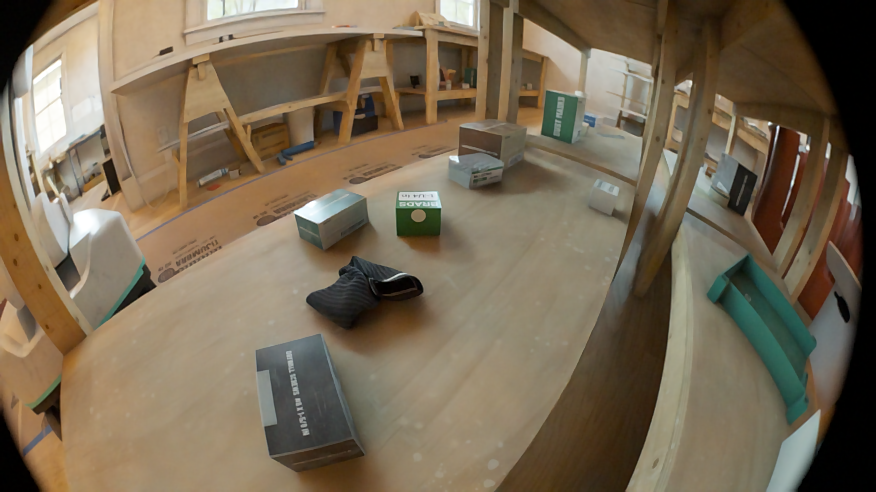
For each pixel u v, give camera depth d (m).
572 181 0.629
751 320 0.210
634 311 0.649
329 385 0.186
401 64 2.434
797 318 0.156
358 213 0.432
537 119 2.870
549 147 0.866
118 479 0.090
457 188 0.563
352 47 1.655
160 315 0.280
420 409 0.223
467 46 2.787
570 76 3.214
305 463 0.159
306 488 0.158
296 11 1.426
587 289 0.335
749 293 0.284
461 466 0.180
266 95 1.689
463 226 0.450
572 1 0.577
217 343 0.261
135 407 0.168
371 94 2.082
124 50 0.676
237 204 1.158
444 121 2.370
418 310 0.314
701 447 0.133
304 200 1.152
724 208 0.636
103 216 0.339
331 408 0.171
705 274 0.346
